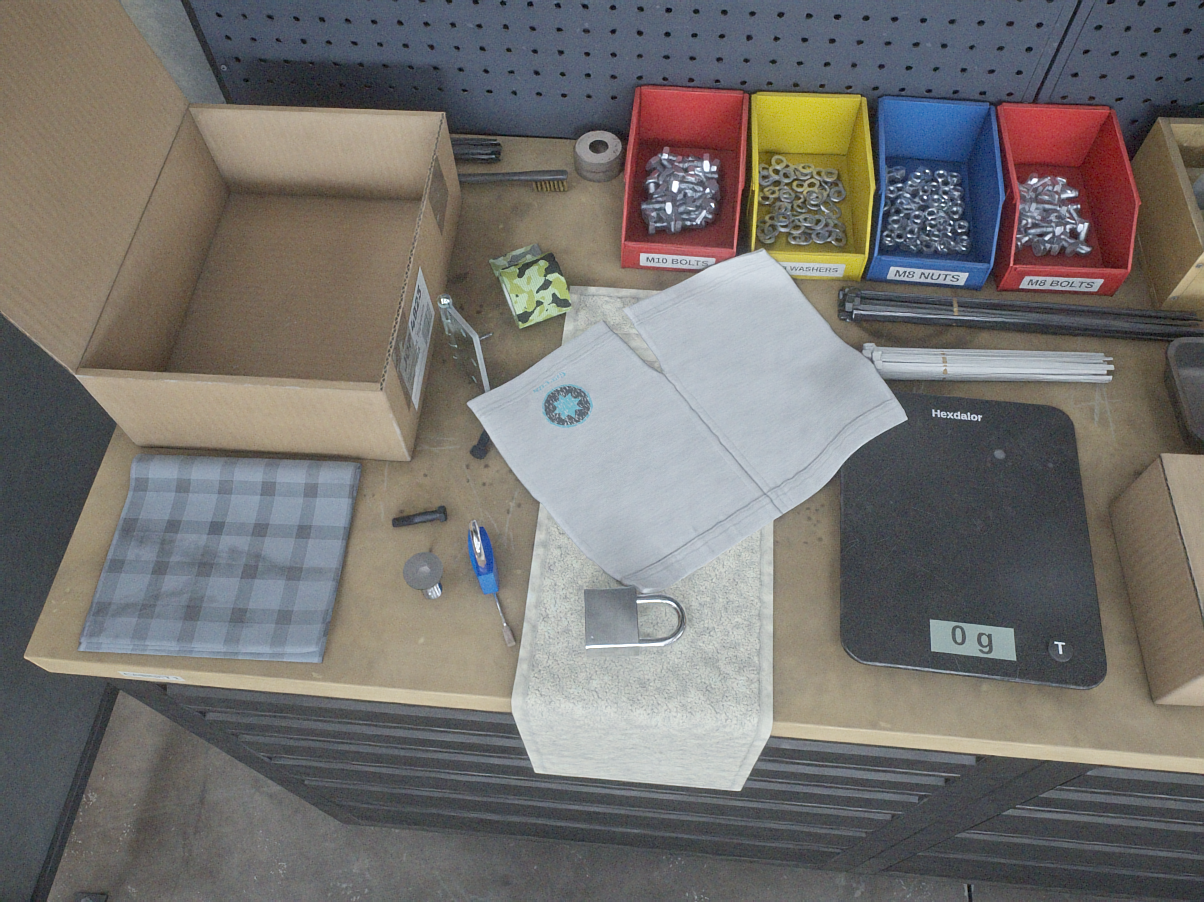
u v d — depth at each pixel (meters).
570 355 0.849
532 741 0.778
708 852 1.437
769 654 0.714
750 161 0.917
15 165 0.674
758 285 0.884
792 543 0.763
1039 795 0.894
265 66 0.954
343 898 1.485
